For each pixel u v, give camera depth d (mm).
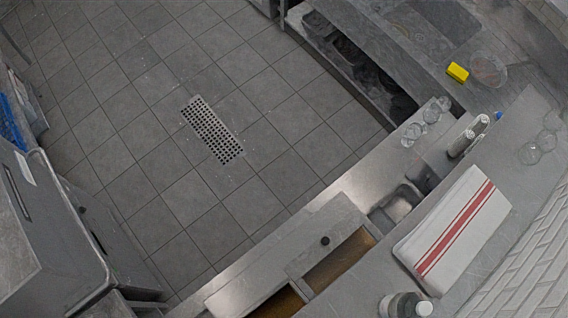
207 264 2459
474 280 974
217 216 2569
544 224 915
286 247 1295
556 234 784
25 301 1078
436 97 2021
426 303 706
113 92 2904
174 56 3006
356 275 991
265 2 2919
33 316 1210
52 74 2987
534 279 705
